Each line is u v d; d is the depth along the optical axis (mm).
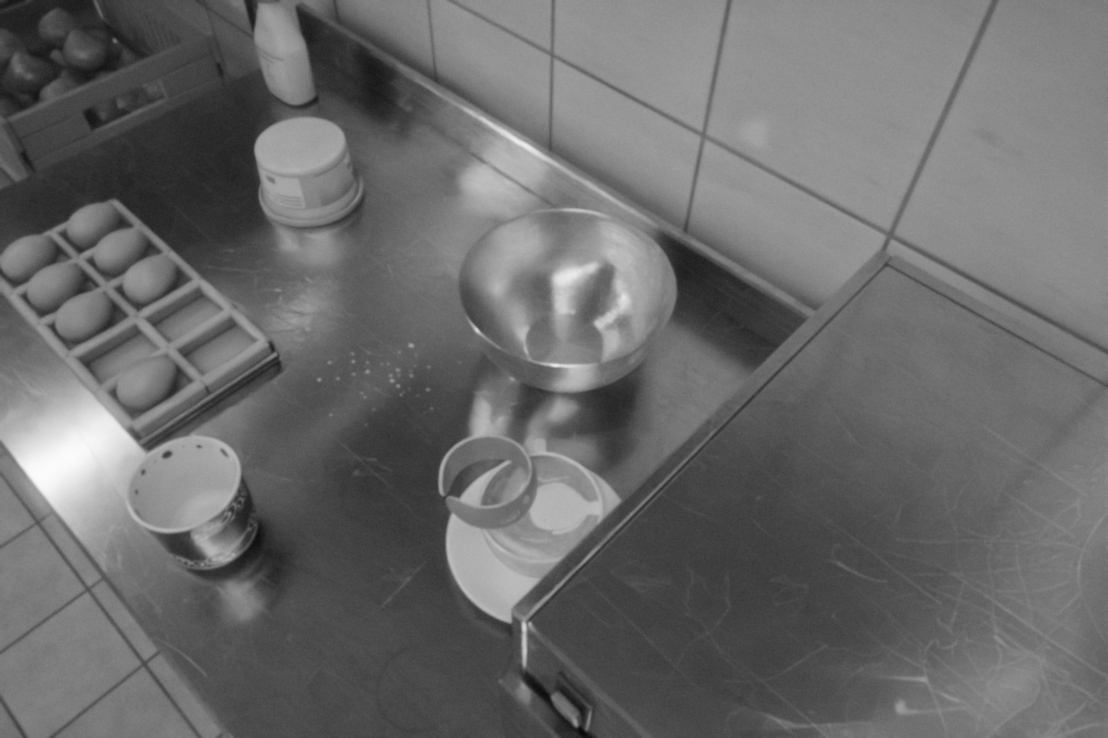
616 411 785
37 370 804
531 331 840
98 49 1241
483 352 827
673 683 422
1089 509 488
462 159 1015
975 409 532
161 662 1478
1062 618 447
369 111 1073
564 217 831
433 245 921
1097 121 556
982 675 427
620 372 741
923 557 467
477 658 639
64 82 1156
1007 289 672
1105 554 470
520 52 921
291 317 852
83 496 720
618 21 797
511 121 1004
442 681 628
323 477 736
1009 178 619
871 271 608
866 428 521
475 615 660
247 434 762
